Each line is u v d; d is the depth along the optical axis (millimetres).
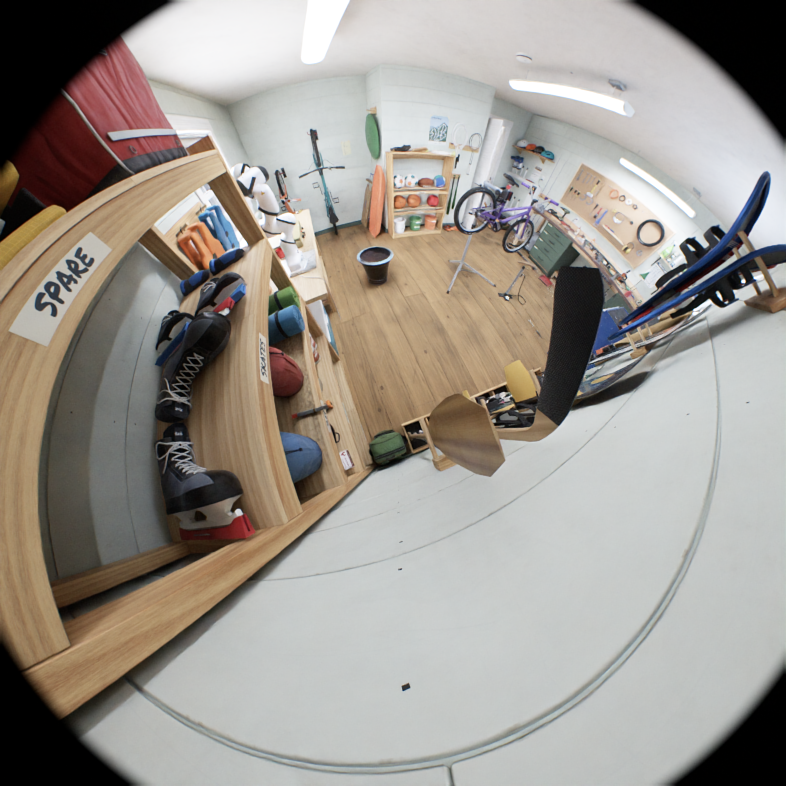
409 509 322
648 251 814
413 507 325
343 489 619
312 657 52
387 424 1686
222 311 293
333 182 1669
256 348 362
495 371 1846
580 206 1288
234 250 410
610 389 375
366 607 101
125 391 197
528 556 98
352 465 1025
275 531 227
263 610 96
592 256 1419
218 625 62
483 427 246
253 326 360
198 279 395
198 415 297
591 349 160
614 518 74
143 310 246
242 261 438
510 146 1277
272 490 271
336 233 2264
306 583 146
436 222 2418
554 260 2016
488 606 72
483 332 1966
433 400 1758
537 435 319
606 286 1693
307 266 1024
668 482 55
